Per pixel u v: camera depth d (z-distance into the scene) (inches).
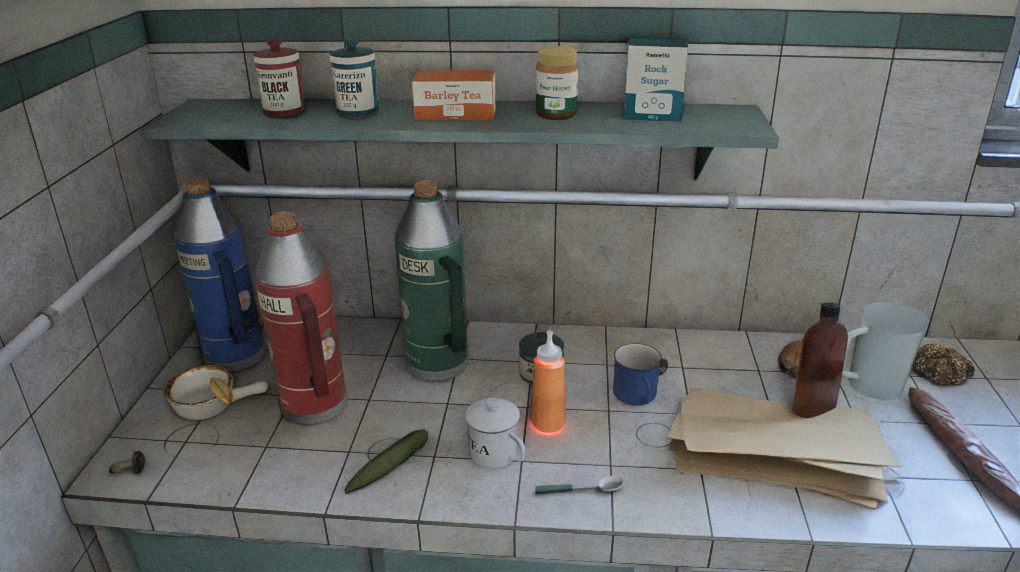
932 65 53.85
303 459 52.47
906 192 58.63
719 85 56.02
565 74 51.82
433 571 50.43
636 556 46.98
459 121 53.61
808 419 53.70
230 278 55.57
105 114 53.35
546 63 51.79
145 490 49.91
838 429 52.37
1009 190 57.71
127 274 56.89
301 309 49.15
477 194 59.10
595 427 55.00
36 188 46.50
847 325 64.79
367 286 67.21
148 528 49.94
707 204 57.77
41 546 47.75
